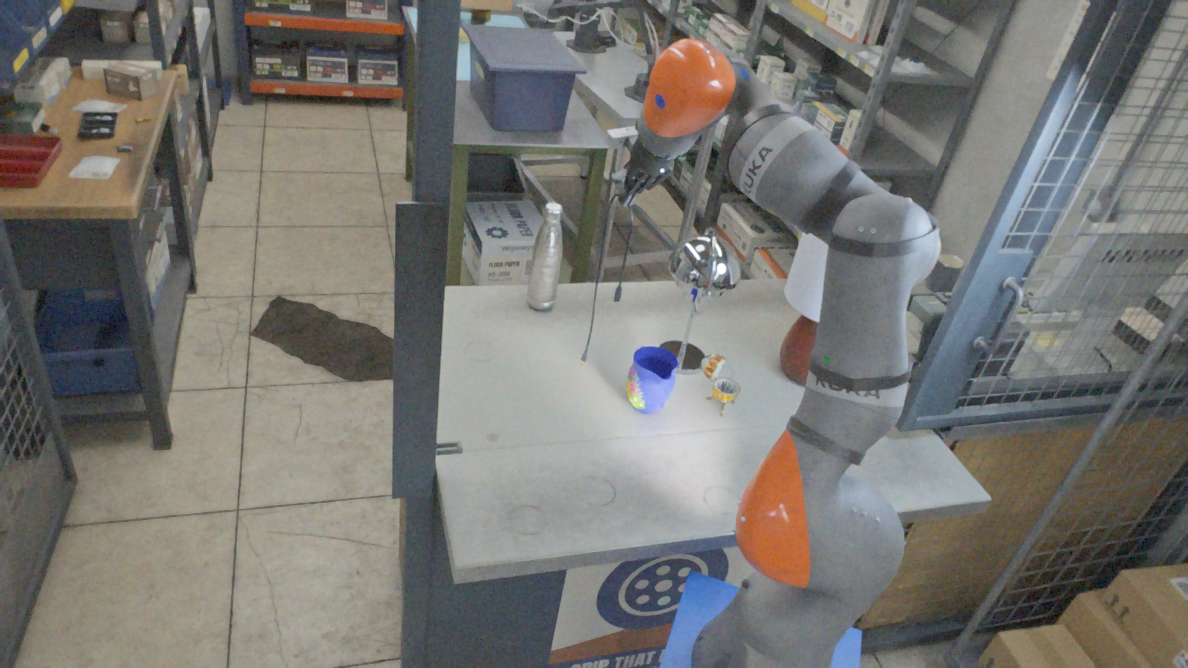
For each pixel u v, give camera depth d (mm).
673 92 1258
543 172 4905
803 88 3793
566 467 1583
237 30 4786
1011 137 3056
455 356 1808
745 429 1757
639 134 1392
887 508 1174
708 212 4392
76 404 2604
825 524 1132
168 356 2853
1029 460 2165
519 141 2940
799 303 1775
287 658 2198
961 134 3293
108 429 2754
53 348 2750
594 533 1461
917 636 2484
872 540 1136
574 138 3039
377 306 3555
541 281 1945
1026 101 2983
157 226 2681
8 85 1992
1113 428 2188
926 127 3481
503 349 1855
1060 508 2305
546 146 2950
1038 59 2924
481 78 3032
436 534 1636
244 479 2671
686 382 1859
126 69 2722
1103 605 2204
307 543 2507
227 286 3507
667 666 1405
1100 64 1419
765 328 2092
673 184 4808
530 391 1750
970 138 3249
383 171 4599
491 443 1605
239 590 2341
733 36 4105
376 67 5214
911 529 2146
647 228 4525
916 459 1762
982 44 3167
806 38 4296
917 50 3388
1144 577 2140
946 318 1620
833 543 1130
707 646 1385
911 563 2254
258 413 2923
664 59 1255
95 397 2641
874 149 3438
